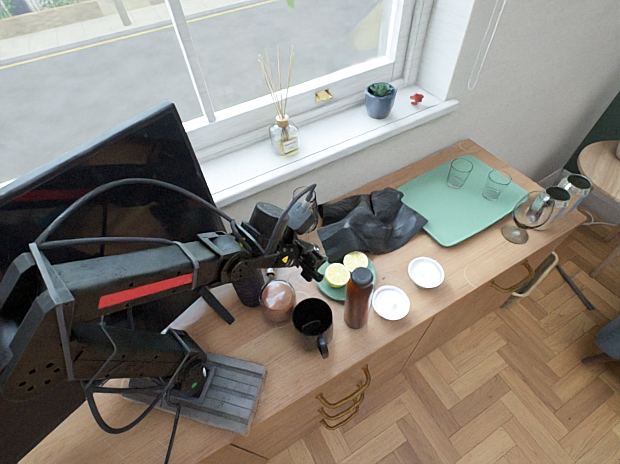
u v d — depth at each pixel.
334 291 0.779
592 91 1.424
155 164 0.489
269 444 0.871
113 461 0.601
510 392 1.340
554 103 1.323
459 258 0.831
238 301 0.789
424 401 1.337
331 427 1.024
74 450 0.615
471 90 0.990
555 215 0.814
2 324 0.319
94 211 0.450
